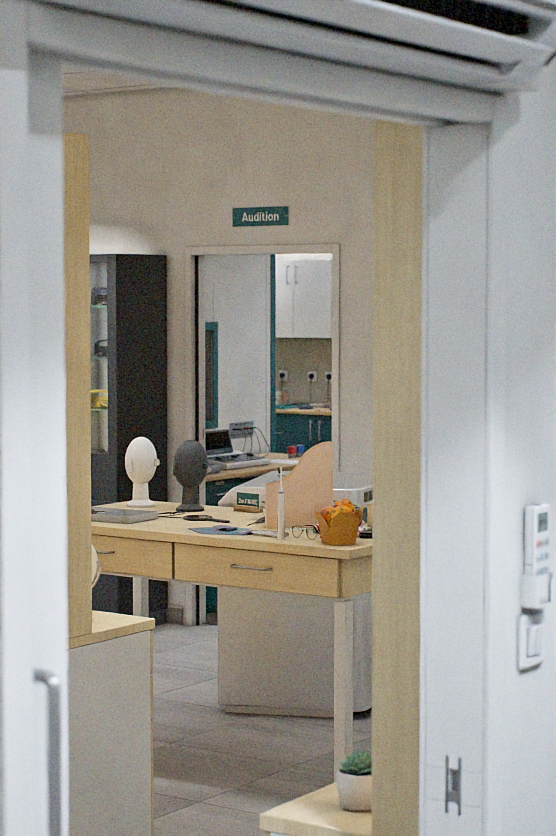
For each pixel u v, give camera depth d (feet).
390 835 9.815
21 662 6.004
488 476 8.724
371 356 29.089
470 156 8.685
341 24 6.841
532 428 9.142
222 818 19.801
